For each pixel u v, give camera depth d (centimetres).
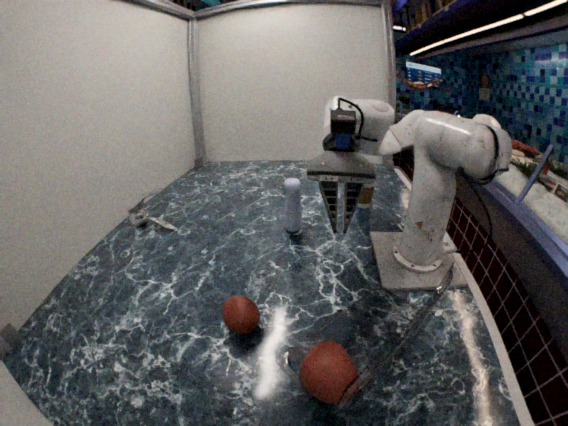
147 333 34.4
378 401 23.6
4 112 20.6
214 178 103.3
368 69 94.4
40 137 33.5
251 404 24.9
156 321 37.1
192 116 113.6
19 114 24.9
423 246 43.0
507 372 19.5
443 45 151.7
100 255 54.1
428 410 20.0
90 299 39.2
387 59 87.0
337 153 42.6
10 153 24.8
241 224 67.6
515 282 54.9
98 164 58.3
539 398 23.5
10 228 26.4
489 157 26.6
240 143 121.6
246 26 91.5
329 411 23.4
